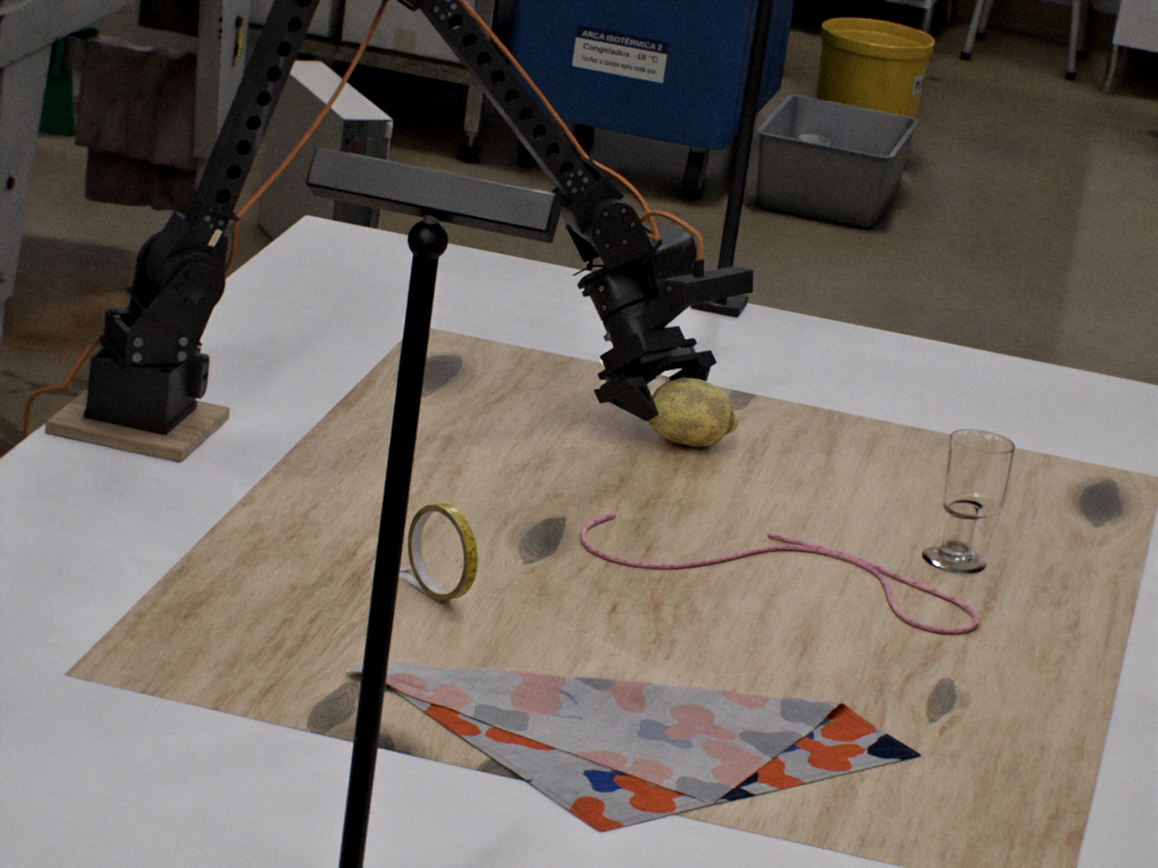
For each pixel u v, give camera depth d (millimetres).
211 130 6182
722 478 3556
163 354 3408
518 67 3565
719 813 2801
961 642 3220
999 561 3436
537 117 3525
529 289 4087
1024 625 3281
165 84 6230
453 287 4054
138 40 7928
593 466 3538
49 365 5743
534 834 2721
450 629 3086
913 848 2787
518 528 3344
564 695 2966
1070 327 6754
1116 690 3159
